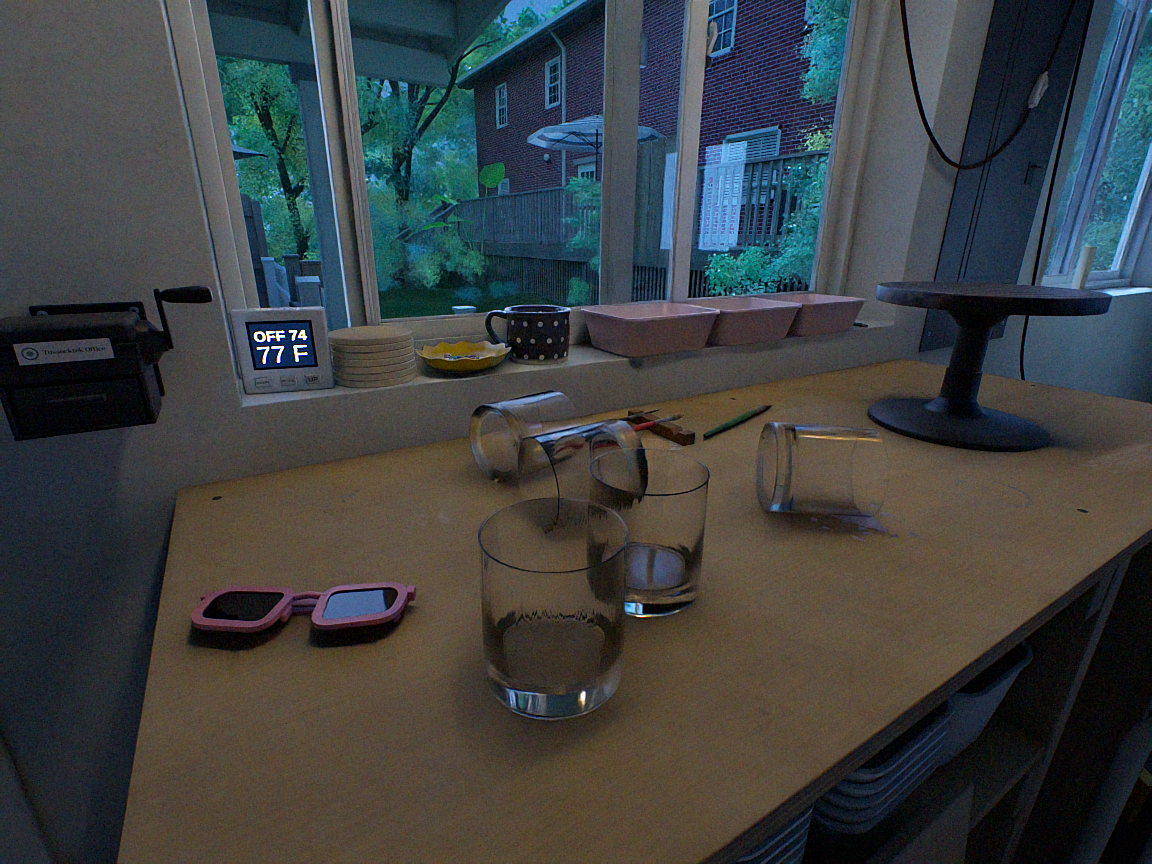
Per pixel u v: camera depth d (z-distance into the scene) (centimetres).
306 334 62.1
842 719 30.3
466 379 70.7
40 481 51.5
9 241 46.0
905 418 76.8
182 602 39.5
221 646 35.3
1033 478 61.3
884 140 113.1
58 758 58.9
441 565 44.2
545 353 77.2
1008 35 108.8
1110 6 126.4
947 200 114.9
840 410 85.1
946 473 62.4
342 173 68.2
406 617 38.1
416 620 37.9
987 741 58.4
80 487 53.2
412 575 42.9
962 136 111.1
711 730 29.6
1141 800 103.5
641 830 24.6
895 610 39.3
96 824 62.8
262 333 60.6
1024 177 126.9
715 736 29.2
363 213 70.7
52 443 51.1
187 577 42.4
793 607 39.5
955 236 119.6
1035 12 110.6
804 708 31.0
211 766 27.4
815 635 36.7
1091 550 47.1
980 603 40.1
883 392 95.3
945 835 44.5
